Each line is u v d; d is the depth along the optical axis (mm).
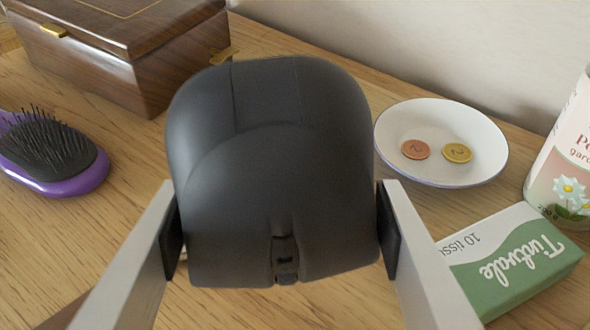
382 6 455
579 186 300
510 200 350
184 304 291
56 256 317
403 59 476
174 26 397
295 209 123
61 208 348
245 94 123
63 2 420
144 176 371
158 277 130
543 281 275
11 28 1041
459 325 98
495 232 299
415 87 455
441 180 349
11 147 340
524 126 431
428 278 111
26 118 382
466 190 357
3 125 390
